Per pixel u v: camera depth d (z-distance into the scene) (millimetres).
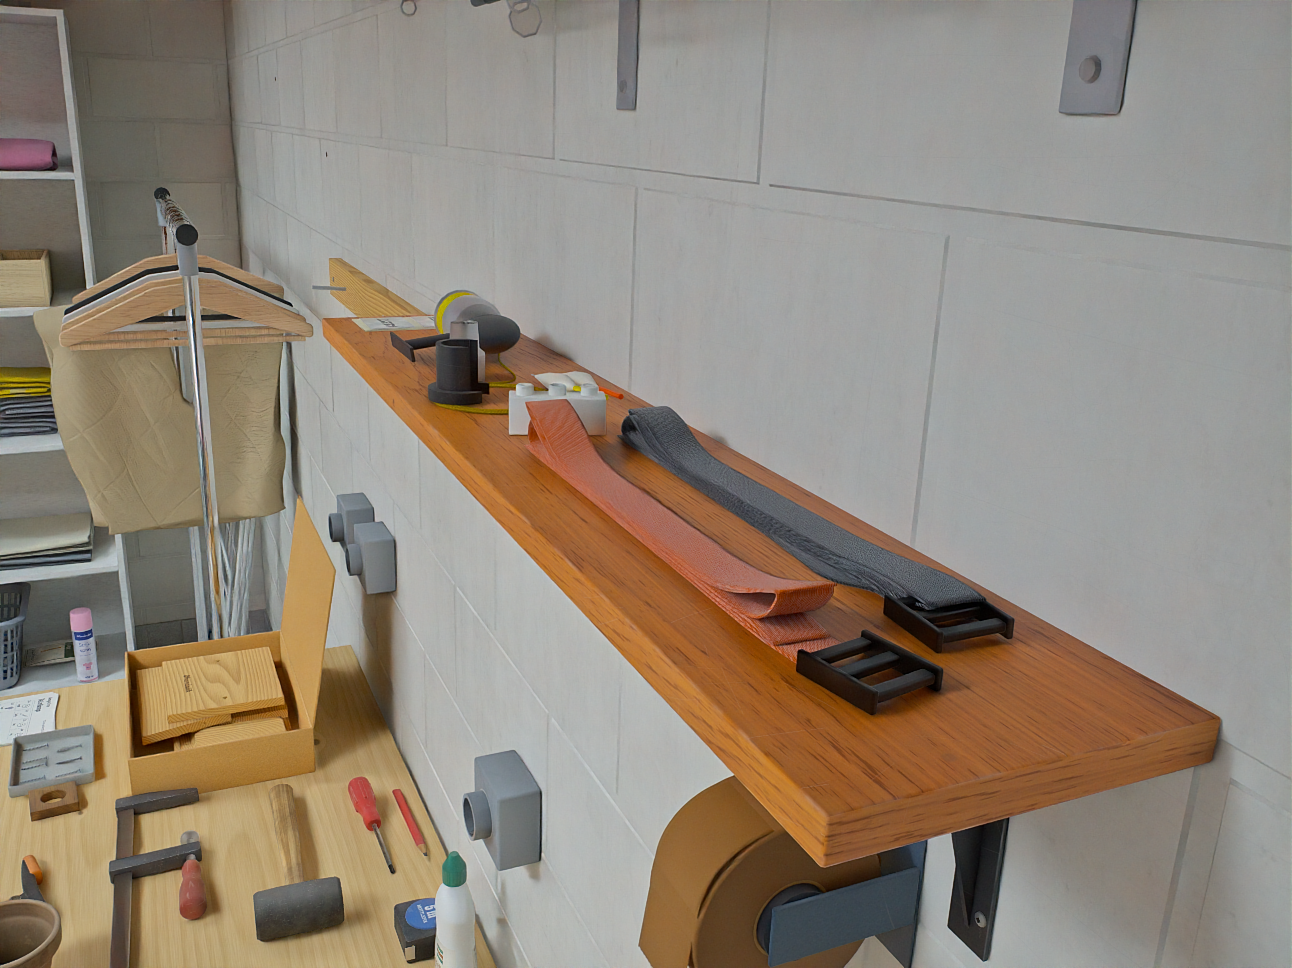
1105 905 443
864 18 529
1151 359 399
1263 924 379
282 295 2526
